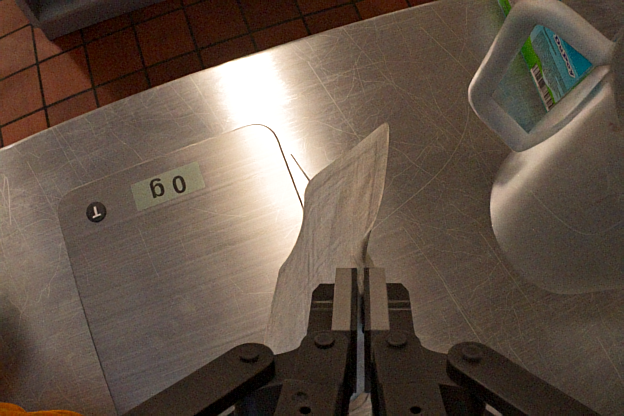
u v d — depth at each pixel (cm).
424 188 49.3
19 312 45.7
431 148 50.1
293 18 152.5
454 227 48.6
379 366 13.3
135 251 45.4
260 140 47.8
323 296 17.2
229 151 47.5
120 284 44.8
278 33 151.3
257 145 47.7
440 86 51.5
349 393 14.6
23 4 126.0
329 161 49.5
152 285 44.9
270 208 46.6
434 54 52.2
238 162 47.4
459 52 52.4
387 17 52.9
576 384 45.9
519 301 47.4
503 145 50.4
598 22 54.1
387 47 52.2
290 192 46.9
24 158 48.7
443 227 48.6
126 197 46.4
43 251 46.9
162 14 151.8
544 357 46.3
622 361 46.4
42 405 44.0
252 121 50.1
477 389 12.6
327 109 50.6
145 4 151.1
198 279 45.1
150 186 46.6
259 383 13.4
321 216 23.5
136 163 48.9
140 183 46.7
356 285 17.0
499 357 13.2
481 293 47.4
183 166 47.1
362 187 21.1
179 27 150.9
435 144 50.2
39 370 44.6
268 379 13.6
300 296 27.8
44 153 48.9
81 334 45.5
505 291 47.5
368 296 16.4
